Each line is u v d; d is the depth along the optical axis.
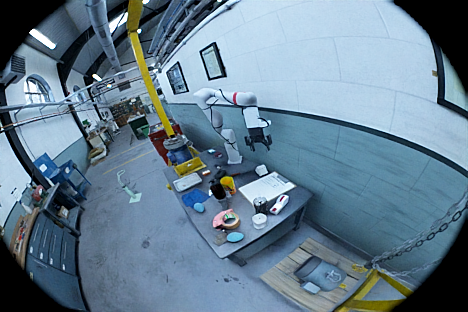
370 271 0.453
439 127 0.133
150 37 8.662
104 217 1.620
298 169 0.937
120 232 1.362
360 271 0.215
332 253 0.576
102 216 1.641
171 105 2.924
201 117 1.863
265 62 0.643
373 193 0.503
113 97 10.063
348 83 0.392
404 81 0.192
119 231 1.377
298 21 0.330
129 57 8.888
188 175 1.208
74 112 3.421
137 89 10.952
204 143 2.392
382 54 0.196
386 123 0.342
